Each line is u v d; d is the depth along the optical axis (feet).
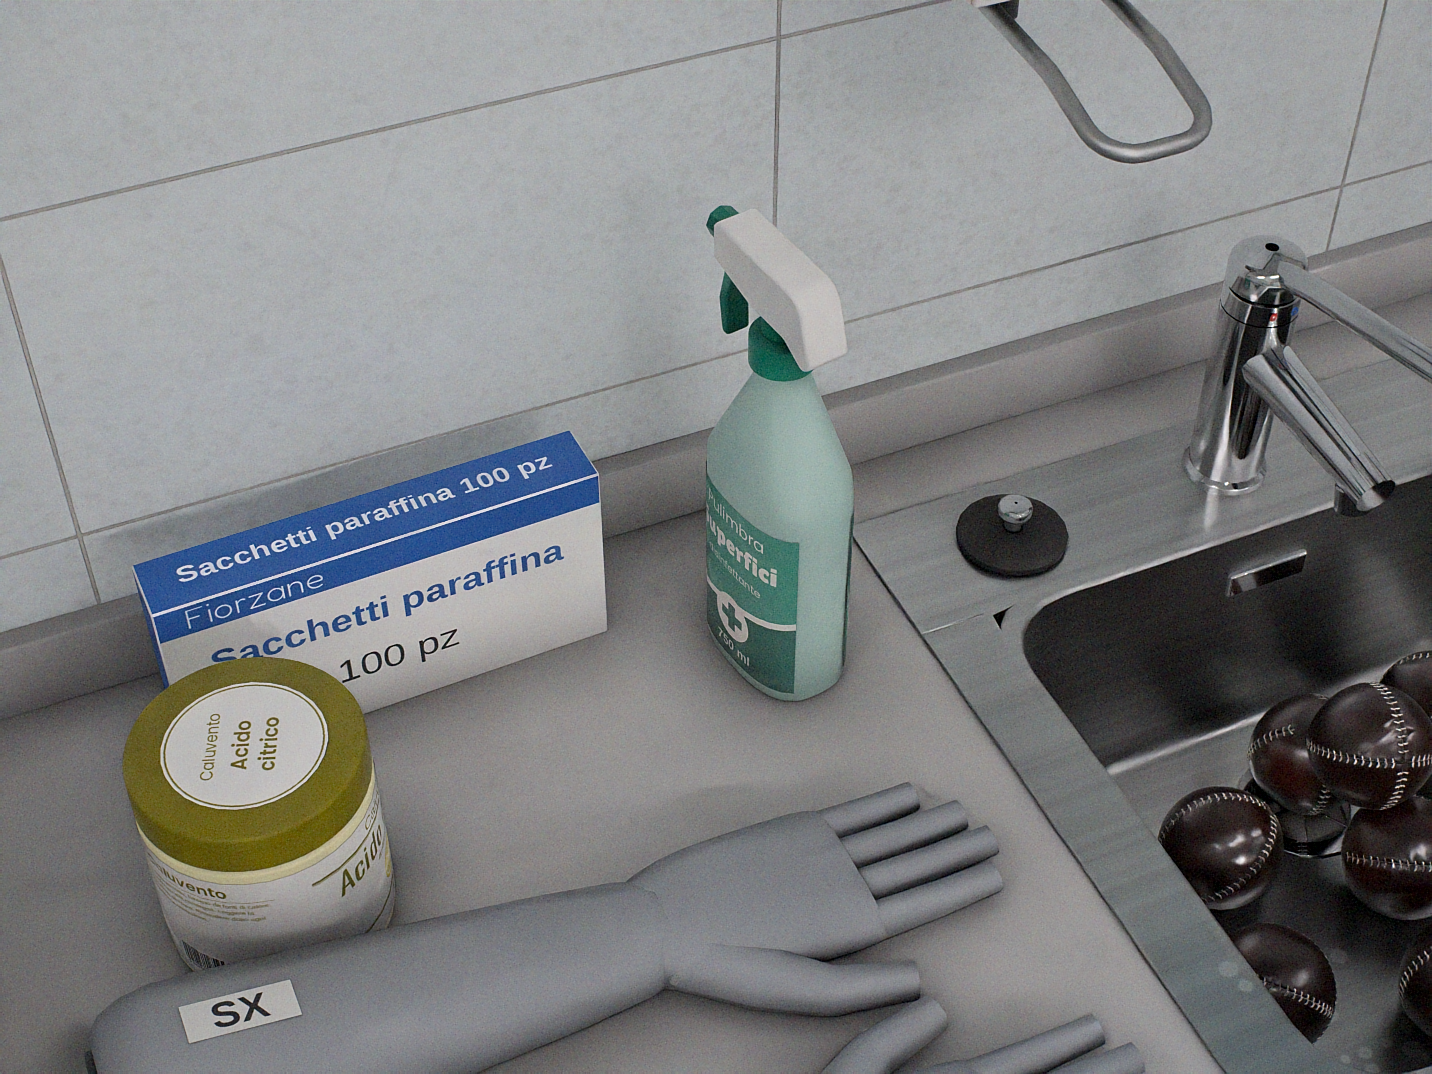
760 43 3.518
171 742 3.153
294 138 3.269
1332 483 4.168
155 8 3.033
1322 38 4.056
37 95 3.044
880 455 4.233
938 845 3.454
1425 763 3.923
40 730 3.711
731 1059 3.230
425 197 3.442
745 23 3.479
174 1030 2.978
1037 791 3.601
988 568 3.983
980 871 3.410
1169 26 3.872
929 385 4.158
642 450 4.005
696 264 3.776
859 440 4.178
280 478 3.700
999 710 3.735
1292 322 3.883
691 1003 3.304
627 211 3.633
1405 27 4.131
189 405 3.517
